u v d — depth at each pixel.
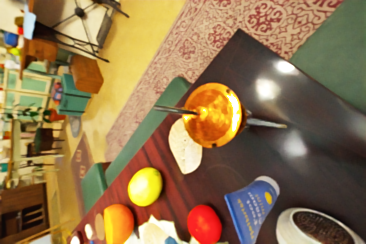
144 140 0.714
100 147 1.992
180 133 0.313
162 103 0.651
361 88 0.292
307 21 0.675
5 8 1.484
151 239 0.353
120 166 0.843
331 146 0.189
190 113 0.129
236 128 0.143
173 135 0.331
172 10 1.245
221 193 0.278
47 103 4.261
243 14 0.860
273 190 0.199
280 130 0.225
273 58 0.235
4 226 3.394
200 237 0.246
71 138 2.811
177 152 0.323
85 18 1.839
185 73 1.114
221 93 0.153
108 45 1.993
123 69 1.710
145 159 0.426
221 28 0.945
